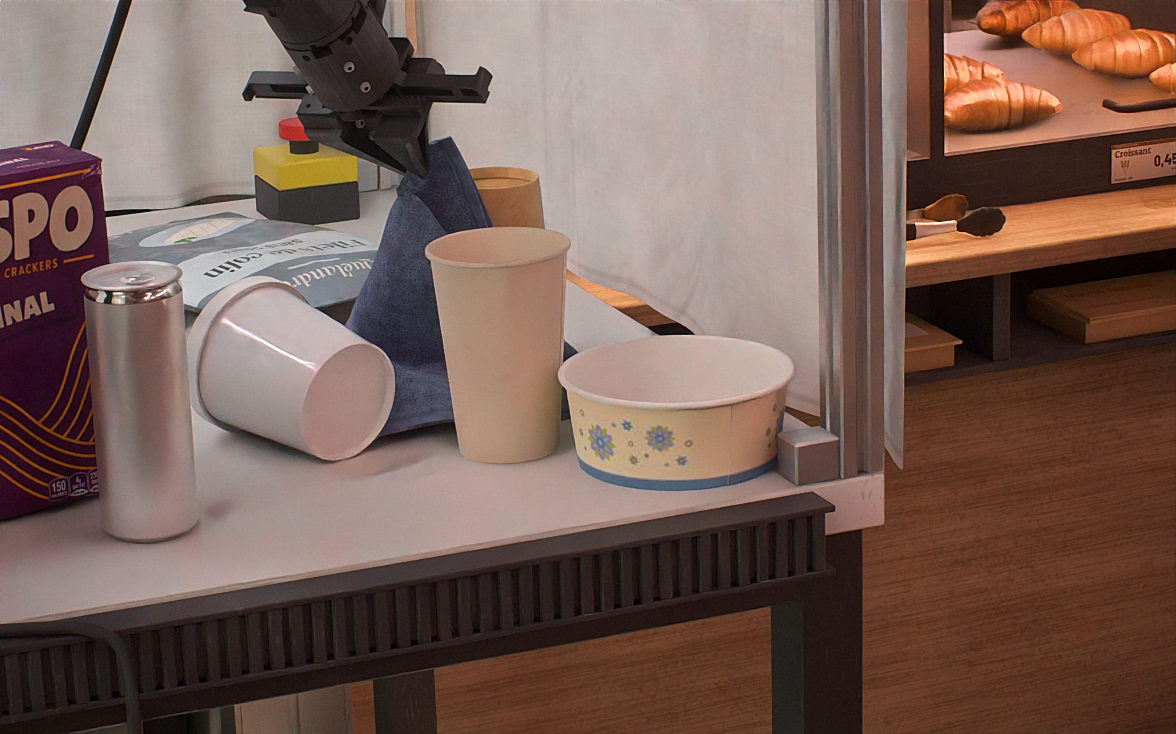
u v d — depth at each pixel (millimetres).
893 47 1876
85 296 1813
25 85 2554
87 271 1830
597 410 1899
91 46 2589
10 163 1861
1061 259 3071
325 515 1876
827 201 1876
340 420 1971
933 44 3136
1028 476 3296
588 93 2312
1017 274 3400
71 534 1857
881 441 1907
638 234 2290
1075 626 3364
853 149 1854
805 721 1945
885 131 1907
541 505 1879
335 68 1923
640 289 2301
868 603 3258
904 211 1876
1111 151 3241
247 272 2265
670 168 2221
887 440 1951
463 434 1965
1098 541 3349
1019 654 3345
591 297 2315
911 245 3071
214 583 1771
